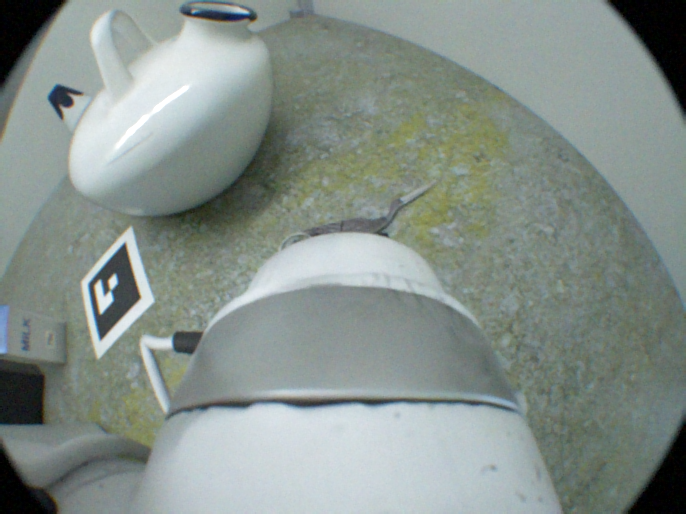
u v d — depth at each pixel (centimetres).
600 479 7.4
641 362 9.7
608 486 6.8
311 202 16.5
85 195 9.9
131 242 17.4
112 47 6.5
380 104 19.4
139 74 8.7
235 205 17.1
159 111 8.7
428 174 16.4
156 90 8.6
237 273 15.4
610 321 11.4
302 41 25.9
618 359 10.4
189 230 16.9
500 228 14.6
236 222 16.6
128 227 18.0
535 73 14.9
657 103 5.9
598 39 7.2
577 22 7.6
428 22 19.5
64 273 17.7
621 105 9.3
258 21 28.3
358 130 18.4
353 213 15.9
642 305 11.1
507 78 18.0
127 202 11.0
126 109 8.4
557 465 9.0
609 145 12.7
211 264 15.8
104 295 16.0
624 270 12.3
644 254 12.3
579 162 15.9
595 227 13.8
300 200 16.6
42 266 18.9
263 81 11.9
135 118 8.5
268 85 12.7
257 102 12.2
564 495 7.9
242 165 15.4
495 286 13.5
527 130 17.4
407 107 19.0
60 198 22.7
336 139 18.3
